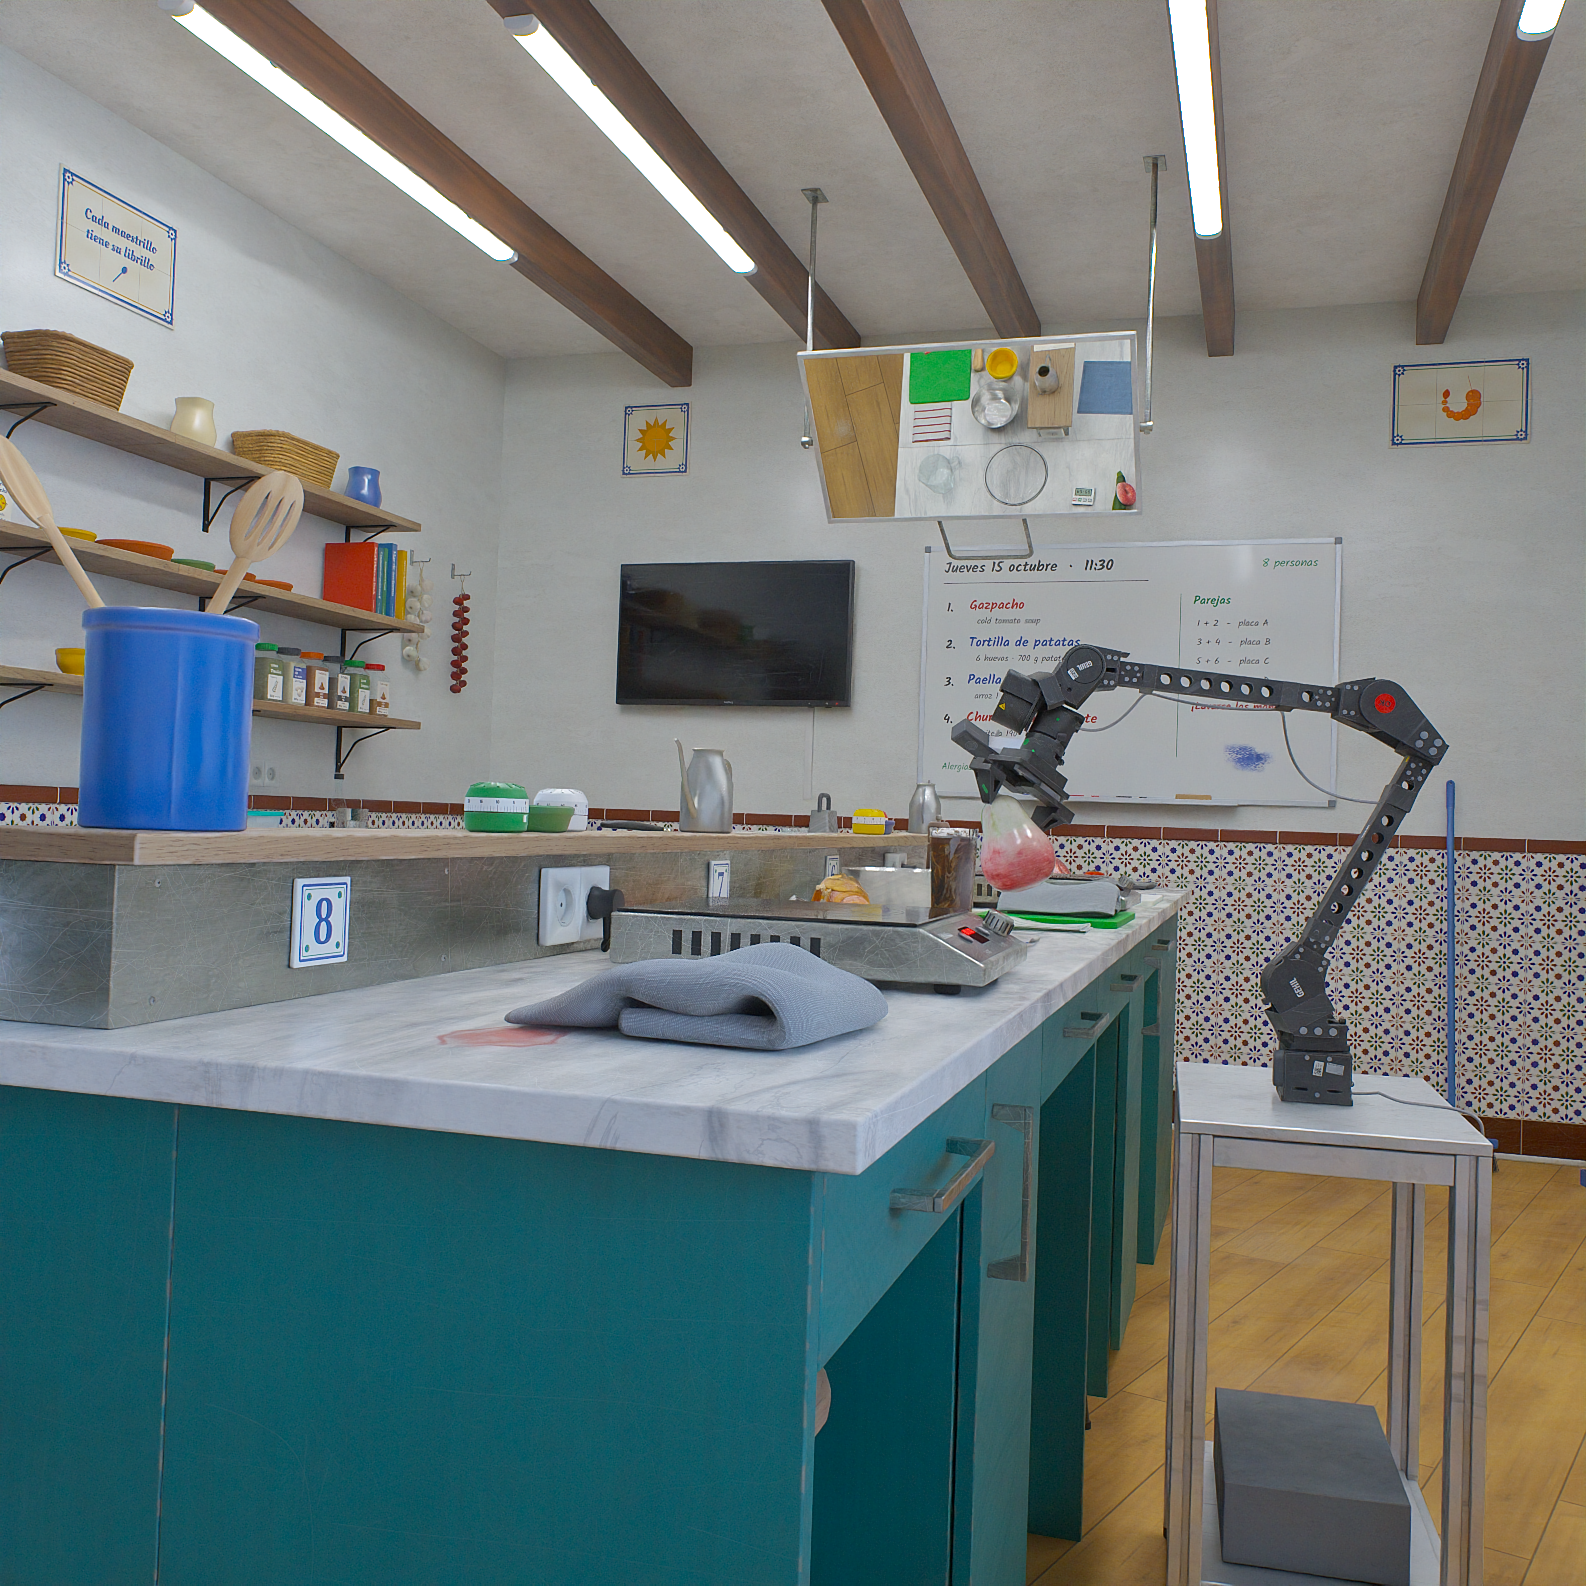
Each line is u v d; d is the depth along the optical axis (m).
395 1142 0.920
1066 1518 2.236
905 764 5.720
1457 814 5.141
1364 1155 1.781
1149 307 4.217
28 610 3.909
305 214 4.816
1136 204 4.518
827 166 4.329
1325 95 3.817
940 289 5.290
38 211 3.907
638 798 6.041
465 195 4.327
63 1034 0.993
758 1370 0.847
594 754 6.105
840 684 5.726
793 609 5.792
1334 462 5.298
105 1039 0.978
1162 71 3.725
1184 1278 1.822
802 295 5.104
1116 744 5.476
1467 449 5.171
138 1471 0.967
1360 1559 1.836
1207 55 3.298
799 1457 0.838
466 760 6.061
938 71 3.762
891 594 5.759
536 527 6.217
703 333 5.861
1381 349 5.264
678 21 3.569
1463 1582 1.746
